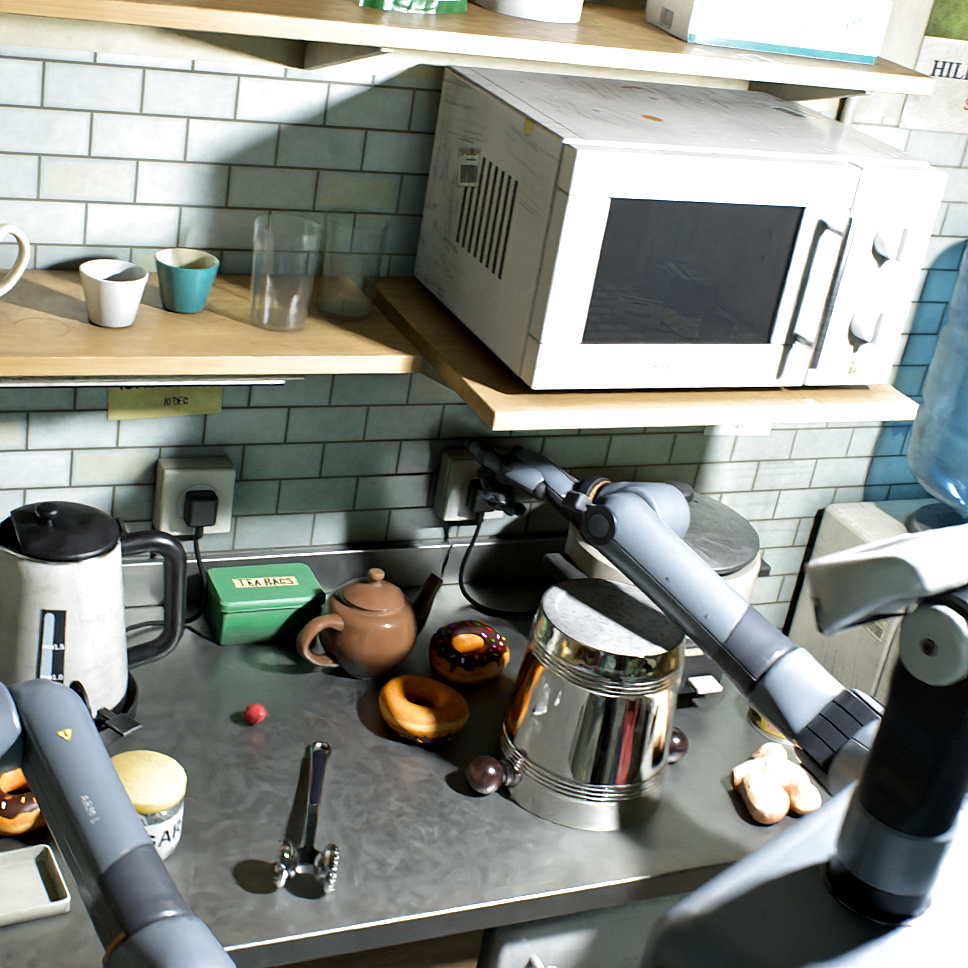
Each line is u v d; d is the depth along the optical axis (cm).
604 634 156.6
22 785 149.7
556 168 144.3
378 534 195.4
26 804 143.8
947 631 83.1
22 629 152.0
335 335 159.0
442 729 167.4
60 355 142.6
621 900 154.7
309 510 189.6
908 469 228.5
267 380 154.9
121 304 149.0
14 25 150.5
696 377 157.8
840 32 163.5
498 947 154.1
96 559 151.8
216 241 168.9
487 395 151.1
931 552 83.9
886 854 89.3
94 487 176.5
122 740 160.6
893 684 88.3
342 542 193.7
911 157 162.6
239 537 187.3
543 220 146.9
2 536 155.9
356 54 149.2
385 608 174.9
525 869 152.7
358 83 167.3
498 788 163.9
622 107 161.0
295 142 167.4
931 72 197.2
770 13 160.1
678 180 146.2
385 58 167.2
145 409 174.4
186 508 176.3
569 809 159.2
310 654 173.2
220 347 150.8
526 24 152.2
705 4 157.5
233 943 137.0
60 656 153.1
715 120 163.0
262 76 162.7
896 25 191.9
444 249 168.0
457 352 160.4
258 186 168.0
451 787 162.7
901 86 164.2
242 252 170.7
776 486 219.3
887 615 88.4
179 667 174.4
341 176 171.4
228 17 132.4
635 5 176.3
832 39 163.5
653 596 156.0
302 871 143.9
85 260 164.0
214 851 147.5
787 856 95.2
